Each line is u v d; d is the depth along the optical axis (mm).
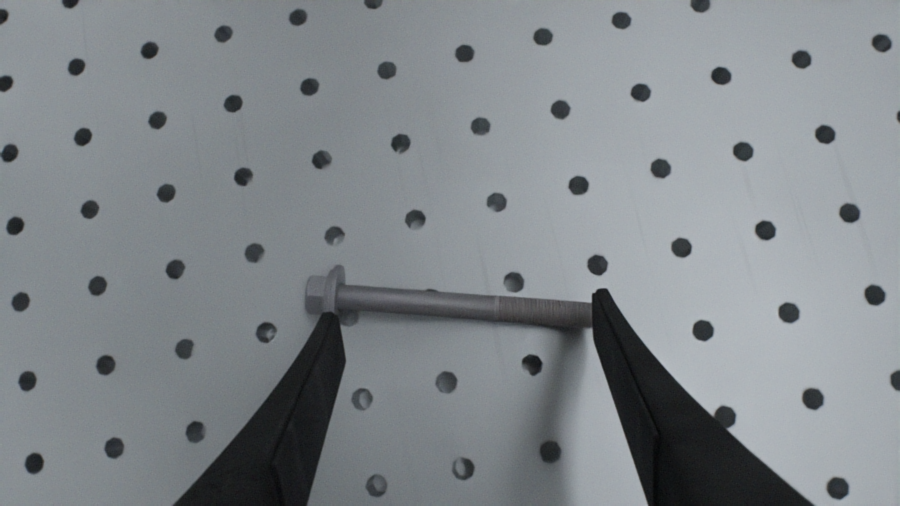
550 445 225
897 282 215
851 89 226
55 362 228
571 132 230
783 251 219
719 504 111
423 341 221
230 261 230
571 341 218
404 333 222
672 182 225
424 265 226
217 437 220
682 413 136
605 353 181
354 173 233
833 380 211
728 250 220
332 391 186
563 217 225
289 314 226
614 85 232
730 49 232
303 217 231
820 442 208
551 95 233
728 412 218
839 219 219
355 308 214
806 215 220
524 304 213
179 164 237
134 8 249
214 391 223
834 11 232
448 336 221
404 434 217
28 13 251
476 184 229
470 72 236
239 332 226
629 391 152
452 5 241
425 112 235
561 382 216
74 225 236
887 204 219
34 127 243
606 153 228
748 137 226
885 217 219
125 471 220
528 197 227
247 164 236
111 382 226
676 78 231
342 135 235
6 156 245
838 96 226
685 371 214
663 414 137
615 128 229
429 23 240
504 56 236
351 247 228
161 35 246
